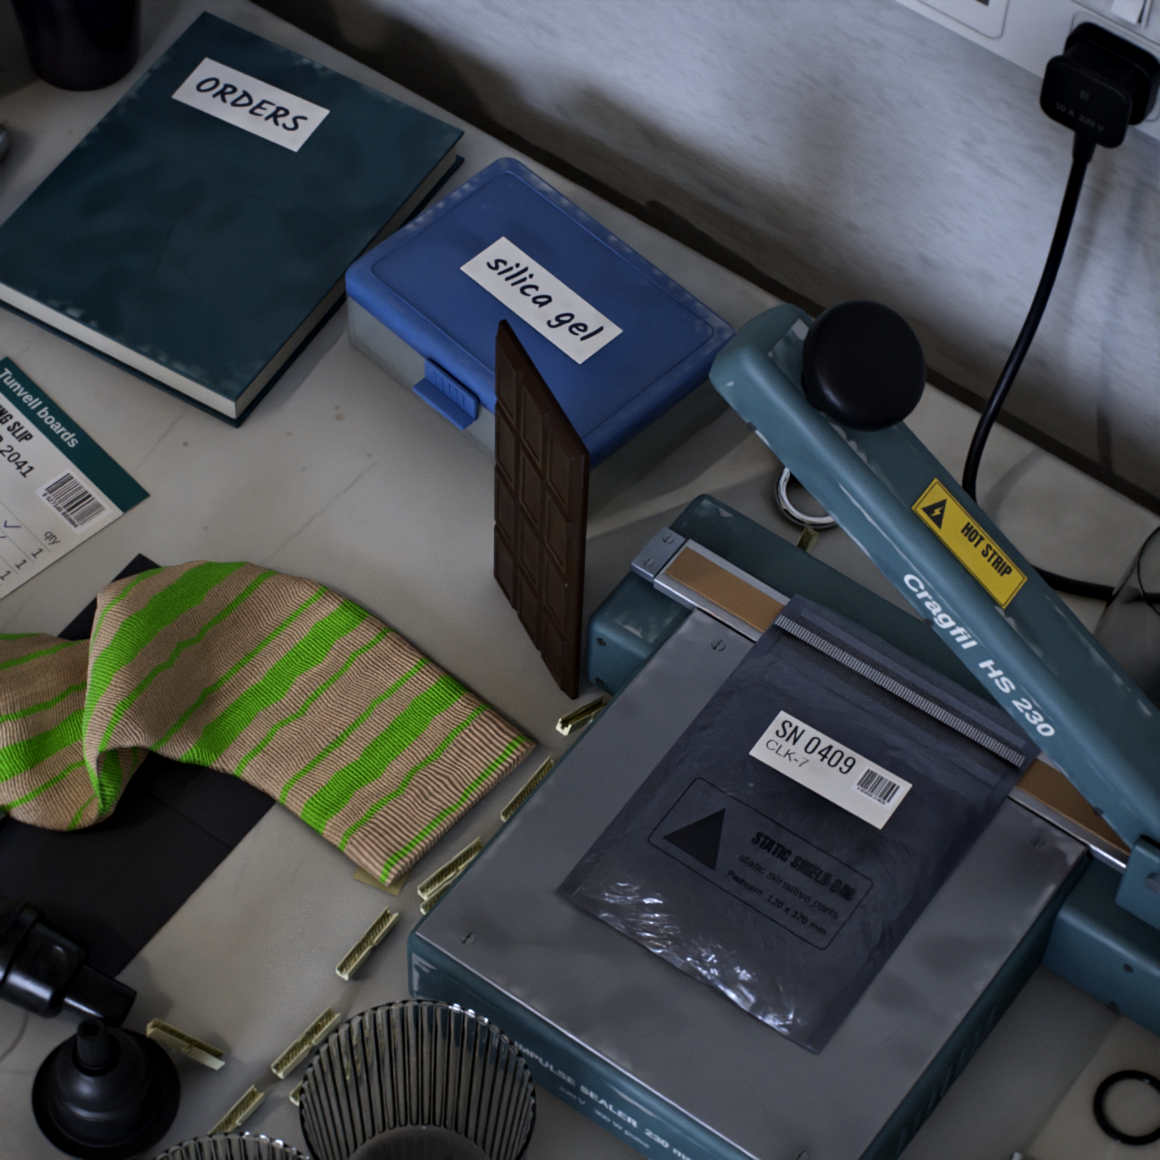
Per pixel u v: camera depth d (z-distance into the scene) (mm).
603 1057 1174
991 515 1395
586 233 1415
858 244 1453
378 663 1332
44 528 1377
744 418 1166
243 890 1279
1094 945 1221
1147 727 1185
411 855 1280
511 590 1345
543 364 1372
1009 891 1218
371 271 1399
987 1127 1228
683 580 1295
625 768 1245
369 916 1274
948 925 1209
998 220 1380
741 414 1165
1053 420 1454
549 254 1408
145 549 1373
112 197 1459
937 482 1164
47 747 1301
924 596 1172
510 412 1250
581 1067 1182
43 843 1288
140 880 1280
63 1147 1195
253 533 1379
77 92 1524
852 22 1349
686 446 1412
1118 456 1442
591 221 1419
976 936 1206
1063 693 1171
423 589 1365
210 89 1498
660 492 1397
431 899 1271
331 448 1406
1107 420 1429
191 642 1316
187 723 1298
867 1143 1156
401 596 1362
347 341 1441
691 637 1281
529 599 1326
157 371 1417
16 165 1496
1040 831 1233
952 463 1410
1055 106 1243
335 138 1482
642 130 1495
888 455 1157
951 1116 1230
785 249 1490
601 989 1190
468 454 1406
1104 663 1182
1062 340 1410
